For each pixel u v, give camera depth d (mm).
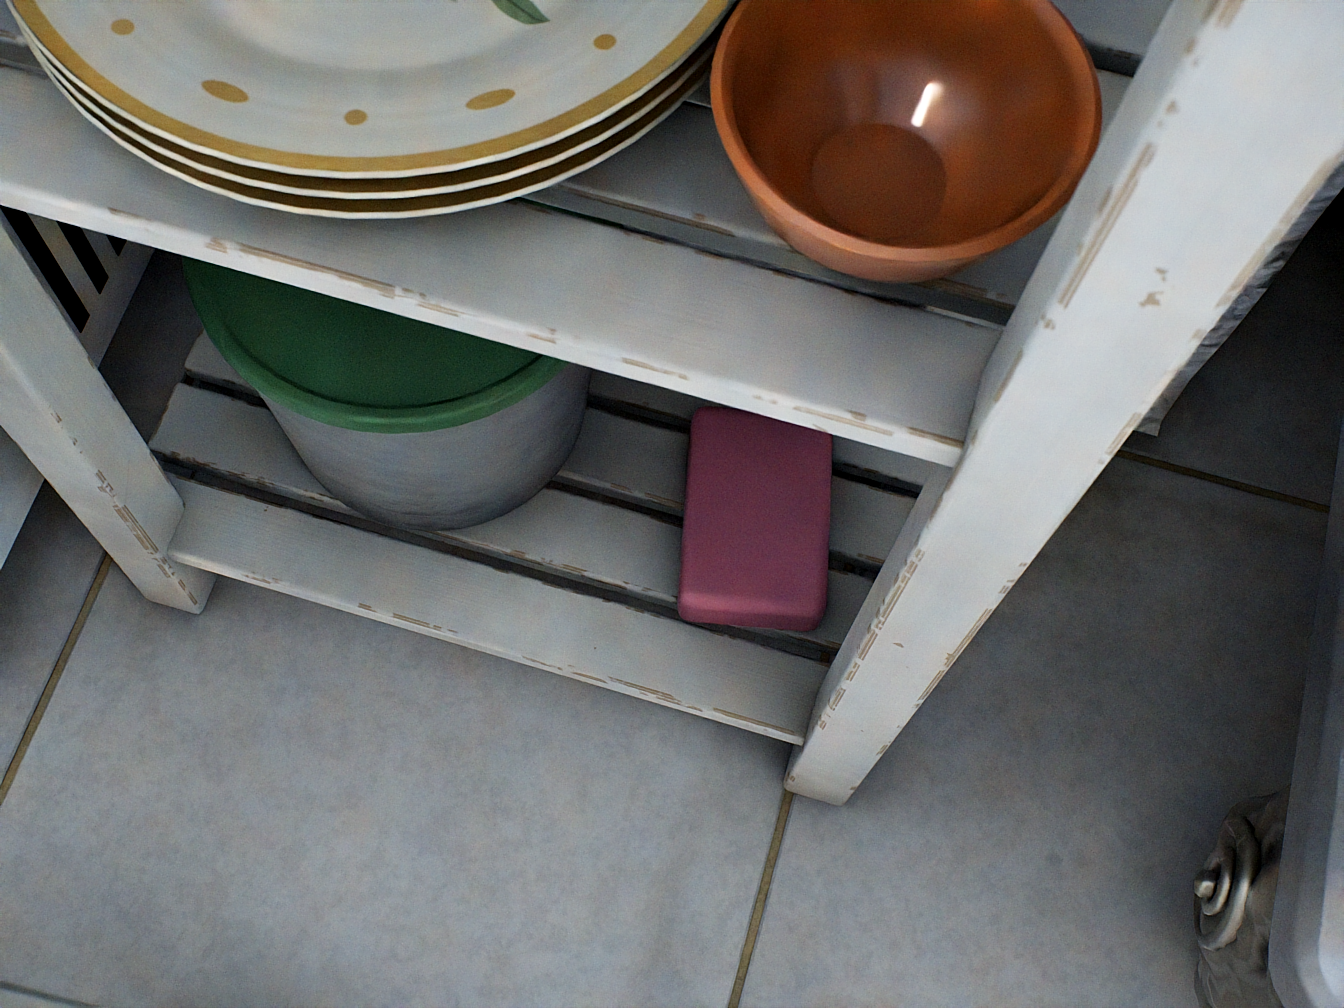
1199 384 791
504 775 712
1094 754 719
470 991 677
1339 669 531
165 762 712
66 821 702
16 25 411
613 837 702
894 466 689
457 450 581
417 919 688
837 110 392
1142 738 723
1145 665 736
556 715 723
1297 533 762
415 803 707
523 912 690
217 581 745
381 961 681
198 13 381
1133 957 686
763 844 702
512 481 641
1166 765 718
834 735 603
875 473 690
